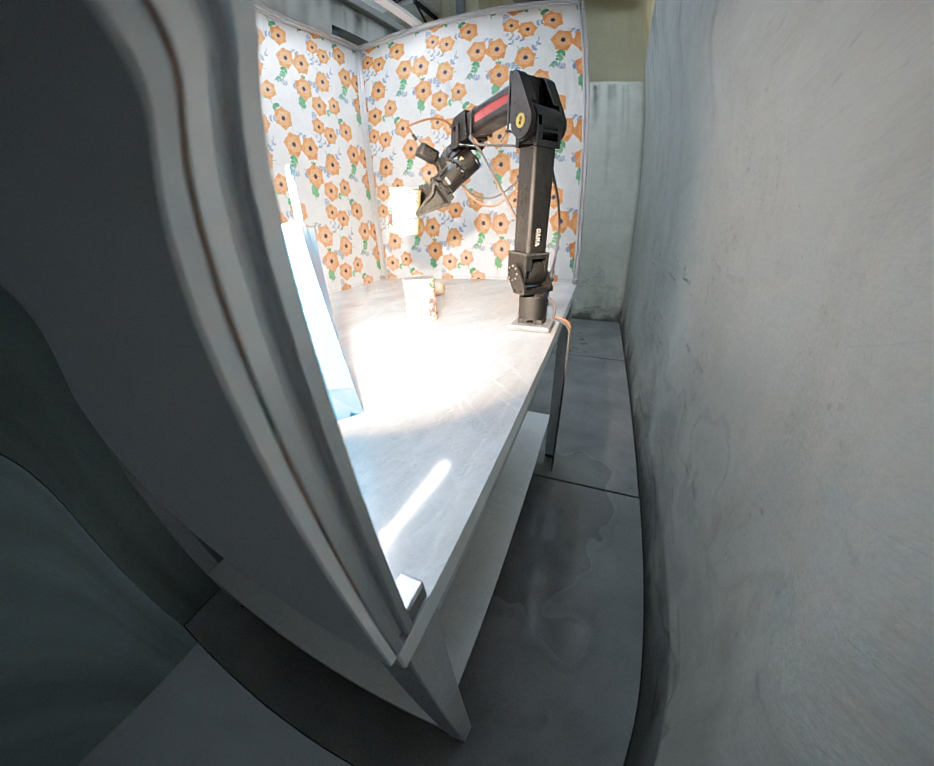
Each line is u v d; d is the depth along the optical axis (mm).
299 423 80
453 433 329
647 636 758
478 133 593
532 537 1131
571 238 1063
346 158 1078
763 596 342
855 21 249
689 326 967
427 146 613
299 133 867
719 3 519
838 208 252
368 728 612
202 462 90
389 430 338
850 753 168
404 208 651
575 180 965
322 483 86
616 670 714
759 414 484
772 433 433
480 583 765
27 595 427
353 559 104
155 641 665
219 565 791
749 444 502
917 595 148
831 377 298
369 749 561
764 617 318
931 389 156
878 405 198
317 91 871
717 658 392
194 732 554
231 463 76
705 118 790
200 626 796
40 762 488
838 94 245
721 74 558
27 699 454
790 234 400
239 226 56
